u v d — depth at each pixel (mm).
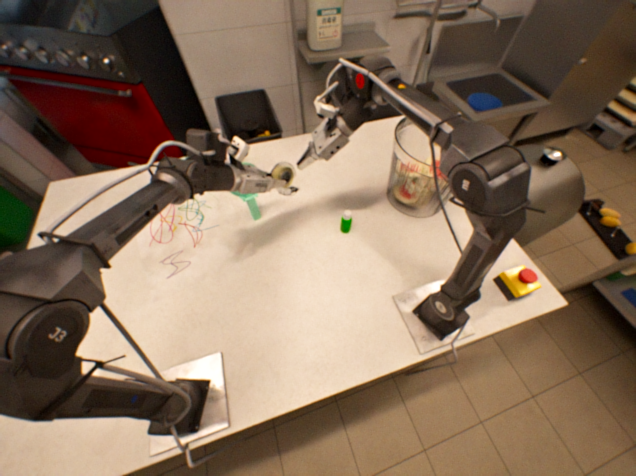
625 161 2110
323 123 580
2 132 1305
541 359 1293
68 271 234
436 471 1059
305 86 1579
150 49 1304
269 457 1075
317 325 635
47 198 842
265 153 976
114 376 570
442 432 1129
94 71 1264
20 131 1412
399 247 760
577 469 1068
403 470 1059
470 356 1296
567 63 1547
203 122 1813
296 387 563
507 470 1063
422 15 1473
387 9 1389
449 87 1814
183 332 622
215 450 1085
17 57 1300
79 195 851
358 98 495
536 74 1749
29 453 497
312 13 1166
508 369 1267
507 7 1600
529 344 1331
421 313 634
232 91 1463
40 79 1334
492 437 1121
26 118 2036
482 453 1092
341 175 918
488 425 1144
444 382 1233
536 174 1138
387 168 941
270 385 564
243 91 1483
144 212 322
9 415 229
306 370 581
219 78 1388
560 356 1302
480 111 1725
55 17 1201
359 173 925
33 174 1467
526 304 671
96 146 1764
